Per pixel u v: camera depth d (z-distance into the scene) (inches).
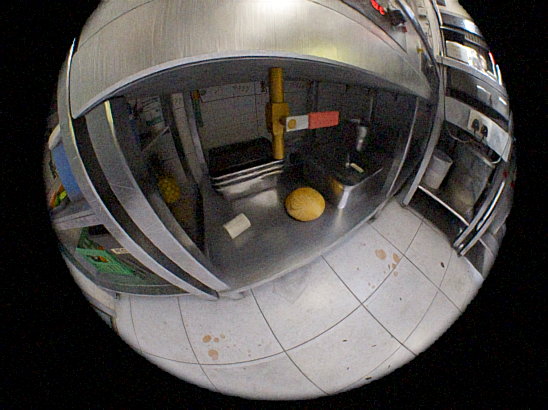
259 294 15.38
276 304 13.99
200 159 27.88
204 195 23.79
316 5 3.18
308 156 23.06
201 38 2.56
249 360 5.21
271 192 24.62
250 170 21.20
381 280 14.31
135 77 2.14
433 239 16.35
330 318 11.11
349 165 20.55
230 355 5.50
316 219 19.16
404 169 28.18
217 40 2.79
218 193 24.38
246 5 2.52
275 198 23.31
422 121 33.69
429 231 18.53
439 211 21.79
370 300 11.94
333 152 24.45
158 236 4.89
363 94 47.25
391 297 10.90
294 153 28.88
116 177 3.06
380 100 48.14
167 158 27.18
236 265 13.37
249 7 2.59
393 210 26.91
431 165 21.74
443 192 18.41
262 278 12.15
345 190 17.38
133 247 4.91
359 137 32.33
